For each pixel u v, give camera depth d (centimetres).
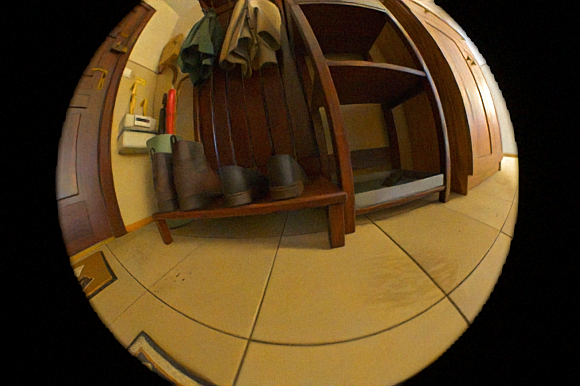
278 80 47.5
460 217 13.5
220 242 32.4
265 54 37.3
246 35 29.5
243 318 10.7
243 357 5.4
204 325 8.7
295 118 49.6
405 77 21.0
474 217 10.0
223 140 54.5
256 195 28.6
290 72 46.3
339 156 24.2
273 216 48.1
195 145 29.7
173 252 26.4
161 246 29.1
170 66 35.4
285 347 6.8
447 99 18.0
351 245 22.7
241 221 47.6
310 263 20.6
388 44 30.5
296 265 20.8
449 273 6.6
